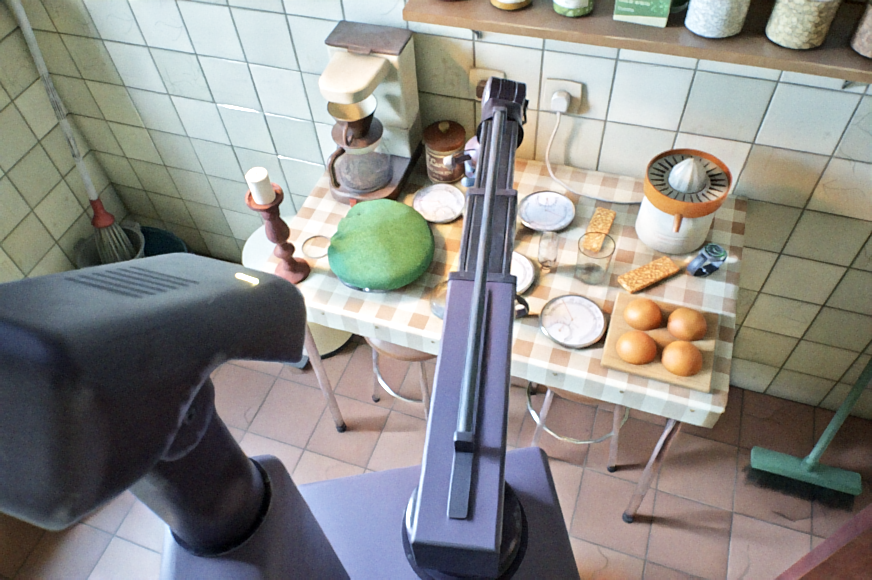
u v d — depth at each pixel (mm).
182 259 370
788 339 1789
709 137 1399
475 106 1539
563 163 1579
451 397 785
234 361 2201
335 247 1349
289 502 463
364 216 1391
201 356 285
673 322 1244
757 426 1946
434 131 1498
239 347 312
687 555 1739
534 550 824
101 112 2043
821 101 1255
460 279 894
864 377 1512
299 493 501
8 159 1935
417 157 1606
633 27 1097
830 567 1074
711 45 1053
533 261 1401
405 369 2138
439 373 807
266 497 438
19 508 241
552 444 1949
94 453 233
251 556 417
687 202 1251
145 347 258
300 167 1919
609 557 1748
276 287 362
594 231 1423
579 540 1779
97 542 1858
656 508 1819
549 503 858
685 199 1276
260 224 2220
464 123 1586
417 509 707
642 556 1745
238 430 2044
